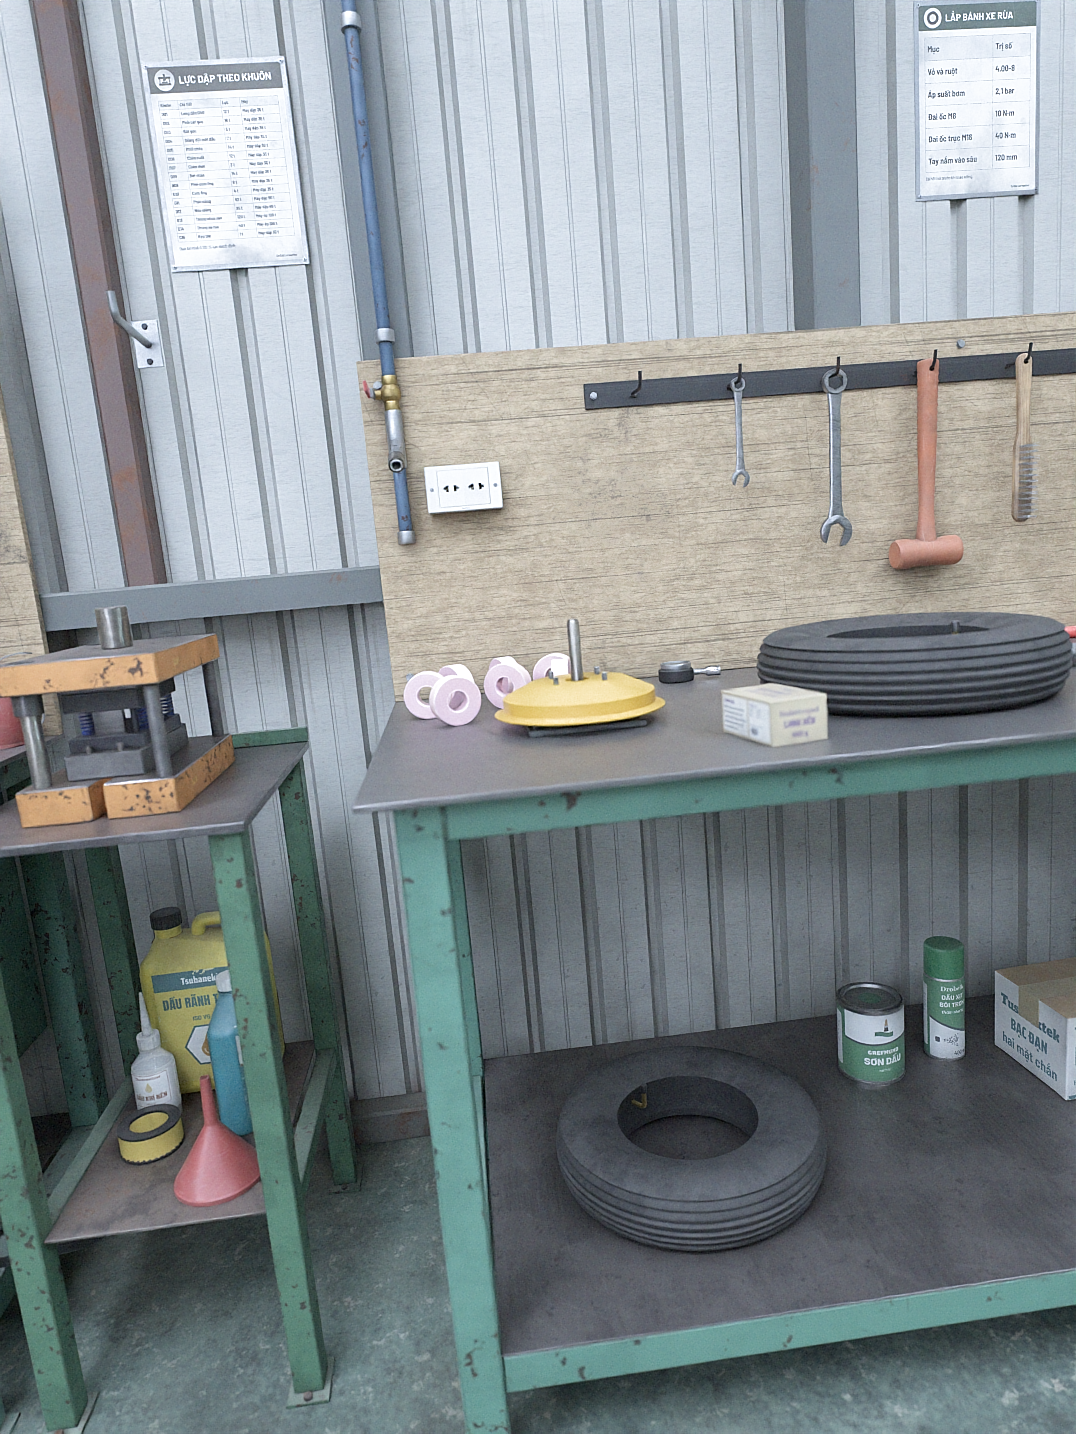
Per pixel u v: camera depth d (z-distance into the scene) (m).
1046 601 1.646
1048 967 1.578
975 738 0.963
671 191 1.602
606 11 1.528
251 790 1.235
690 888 1.808
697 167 1.583
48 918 1.545
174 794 1.145
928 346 1.550
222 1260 1.500
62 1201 1.259
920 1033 1.668
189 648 1.259
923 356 1.552
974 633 1.079
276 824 1.712
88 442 1.570
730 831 1.795
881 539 1.599
